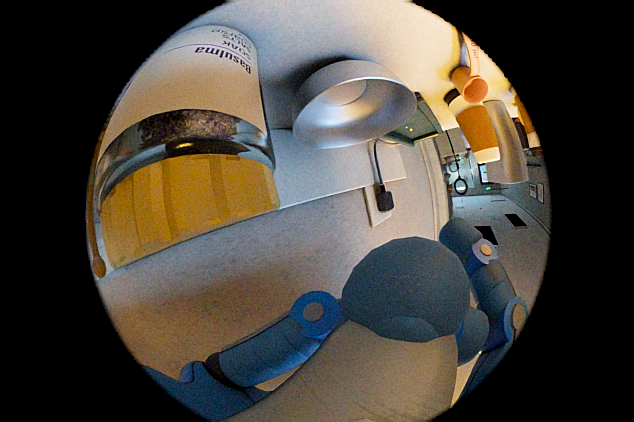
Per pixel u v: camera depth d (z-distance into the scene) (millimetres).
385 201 236
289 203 157
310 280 182
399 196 337
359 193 240
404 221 352
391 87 73
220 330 103
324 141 149
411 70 53
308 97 60
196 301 95
